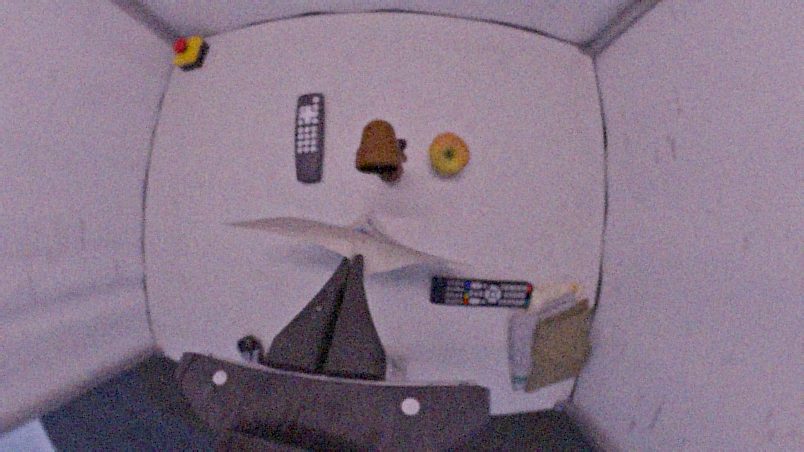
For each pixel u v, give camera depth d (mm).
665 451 176
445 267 459
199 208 458
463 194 456
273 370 85
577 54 447
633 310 353
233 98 452
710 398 144
